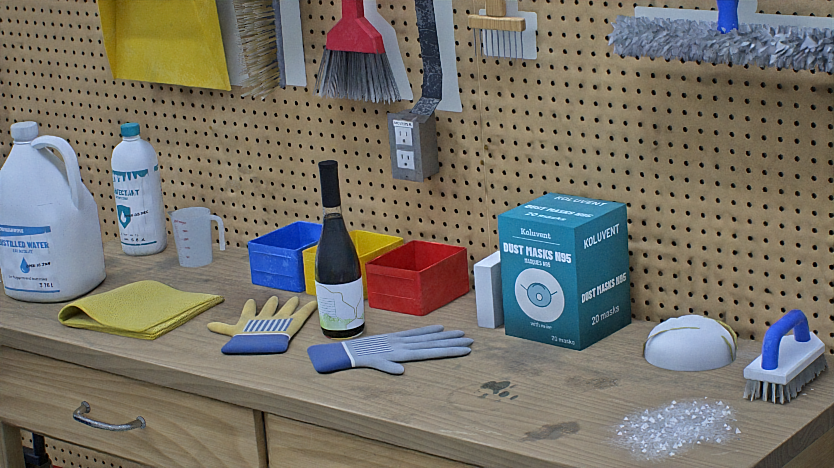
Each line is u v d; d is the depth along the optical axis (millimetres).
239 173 3242
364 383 2602
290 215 3191
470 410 2478
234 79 3183
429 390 2558
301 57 3069
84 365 2855
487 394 2526
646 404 2452
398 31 2920
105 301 2942
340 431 2550
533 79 2779
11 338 2956
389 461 2505
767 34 2444
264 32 3034
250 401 2633
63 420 2950
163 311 2926
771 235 2594
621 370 2575
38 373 2957
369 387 2586
